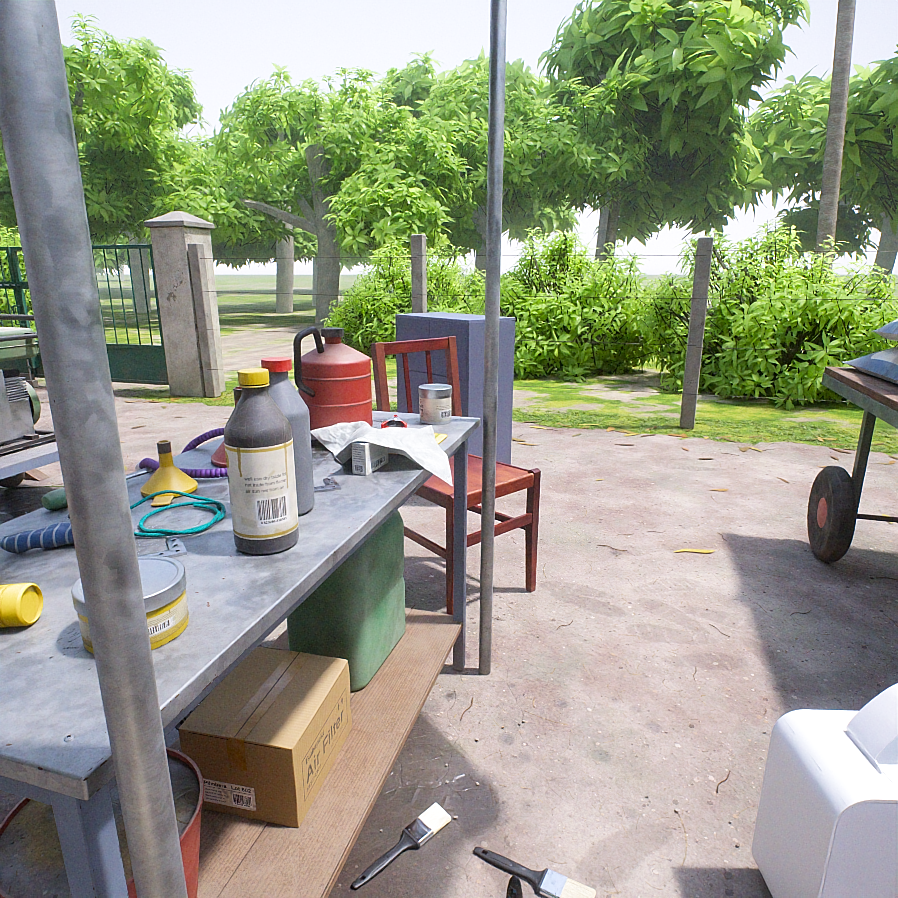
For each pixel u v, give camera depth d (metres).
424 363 3.099
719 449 4.041
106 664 0.426
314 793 1.144
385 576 1.498
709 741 1.512
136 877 0.482
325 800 1.144
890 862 0.929
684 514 2.944
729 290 5.885
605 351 7.024
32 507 3.031
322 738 1.165
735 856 1.213
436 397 1.507
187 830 0.806
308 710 1.130
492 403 1.545
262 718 1.110
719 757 1.462
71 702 0.536
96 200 12.148
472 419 1.586
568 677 1.752
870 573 2.364
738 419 4.912
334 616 1.390
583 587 2.257
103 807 0.515
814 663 1.815
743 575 2.347
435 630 1.691
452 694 1.681
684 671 1.779
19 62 0.326
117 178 12.945
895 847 0.921
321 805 1.133
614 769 1.426
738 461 3.780
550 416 4.974
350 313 8.983
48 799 0.515
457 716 1.597
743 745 1.499
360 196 11.640
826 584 2.279
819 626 2.006
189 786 0.883
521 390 6.196
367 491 1.059
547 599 2.173
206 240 5.613
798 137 16.661
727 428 4.588
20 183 0.342
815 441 4.207
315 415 1.393
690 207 15.988
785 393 5.364
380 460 1.187
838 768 0.956
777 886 1.070
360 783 1.182
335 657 1.289
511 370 3.031
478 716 1.597
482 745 1.499
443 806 1.327
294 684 1.203
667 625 2.013
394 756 1.249
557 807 1.324
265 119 12.218
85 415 0.380
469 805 1.329
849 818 0.909
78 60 10.277
